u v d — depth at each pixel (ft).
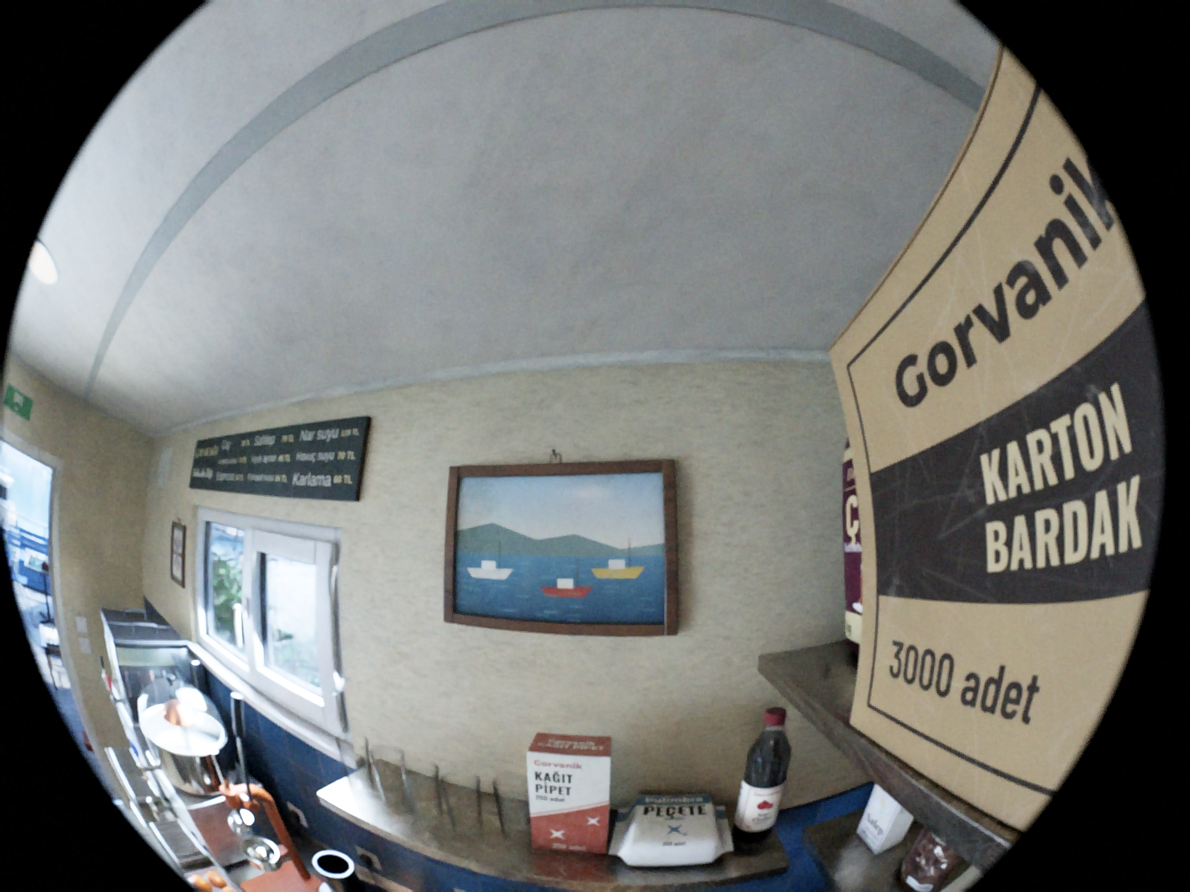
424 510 2.237
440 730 1.812
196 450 2.938
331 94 0.539
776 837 0.953
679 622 1.832
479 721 1.809
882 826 0.592
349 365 2.292
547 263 1.504
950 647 0.383
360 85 0.558
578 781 1.248
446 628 2.006
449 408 2.409
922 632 0.486
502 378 2.404
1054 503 0.189
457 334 2.038
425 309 1.778
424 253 1.378
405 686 1.926
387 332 1.951
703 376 2.193
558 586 1.961
